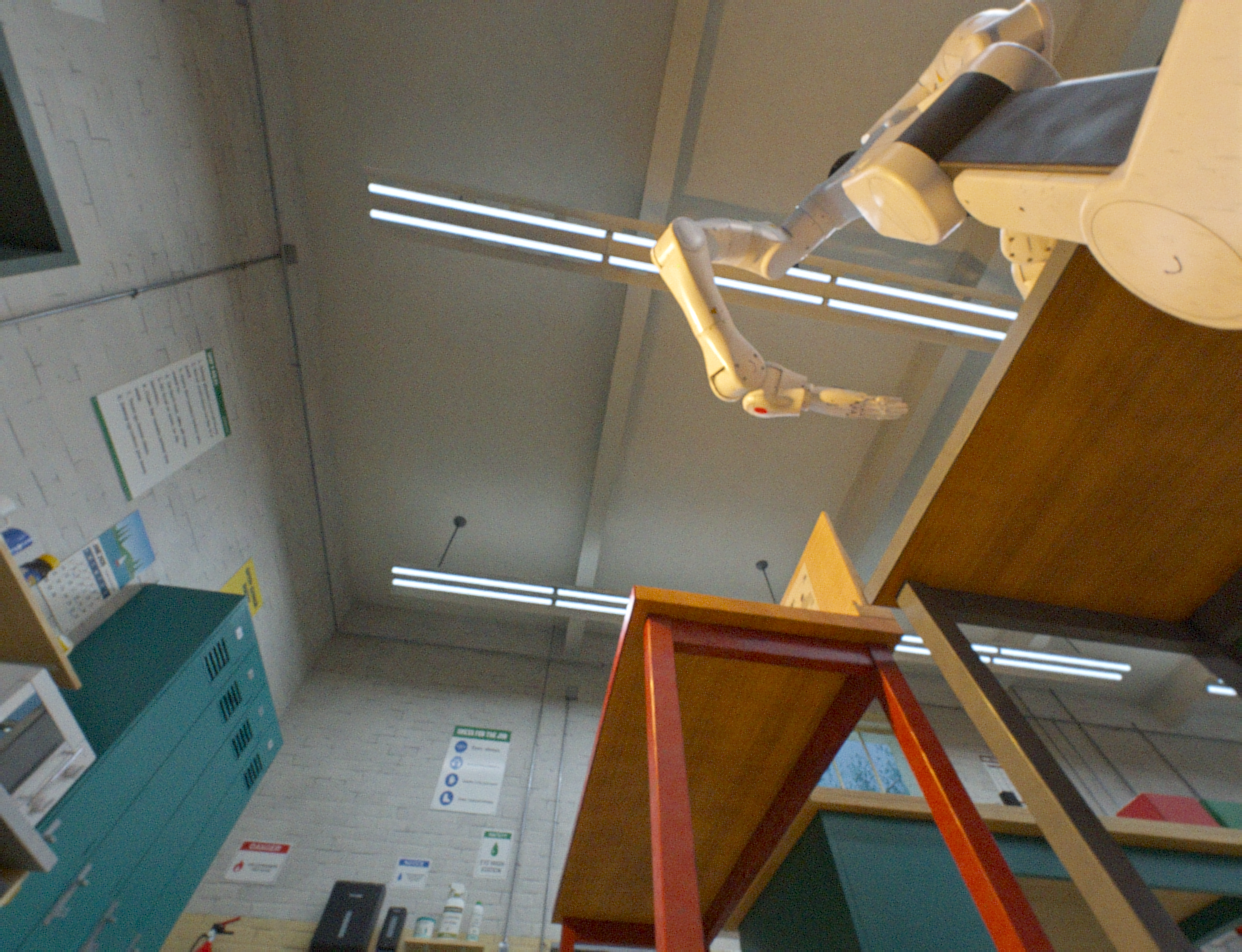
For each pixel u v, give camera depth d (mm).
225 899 2882
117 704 1901
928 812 1269
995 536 841
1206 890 1283
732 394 1036
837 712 1028
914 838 1237
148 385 2211
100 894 1833
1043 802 587
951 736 4723
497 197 2474
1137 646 894
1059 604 918
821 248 3271
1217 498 804
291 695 3901
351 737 3754
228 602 2365
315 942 2707
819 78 2835
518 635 4814
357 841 3223
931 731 813
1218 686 4373
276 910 2881
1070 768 4659
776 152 3009
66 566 1972
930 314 2804
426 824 3369
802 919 1252
